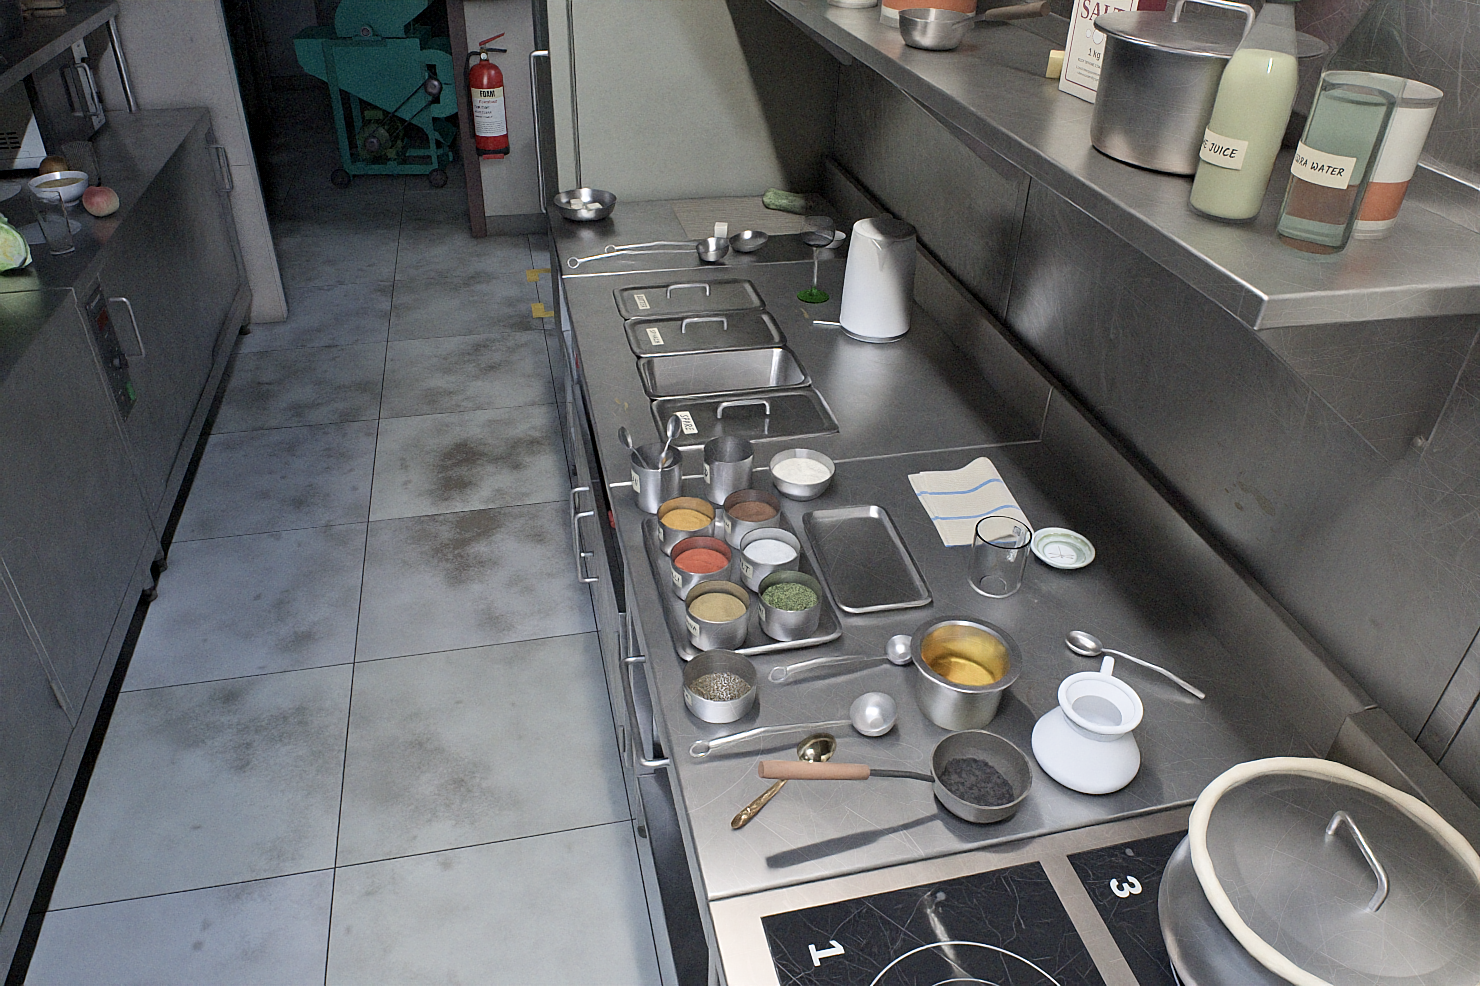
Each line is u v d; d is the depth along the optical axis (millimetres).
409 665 2523
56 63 2979
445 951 1904
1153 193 1037
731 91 2764
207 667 2491
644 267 2455
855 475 1737
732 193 2924
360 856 2067
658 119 2761
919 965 1010
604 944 1928
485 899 1998
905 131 2362
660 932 1953
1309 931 863
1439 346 1026
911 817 1159
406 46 5119
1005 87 1402
